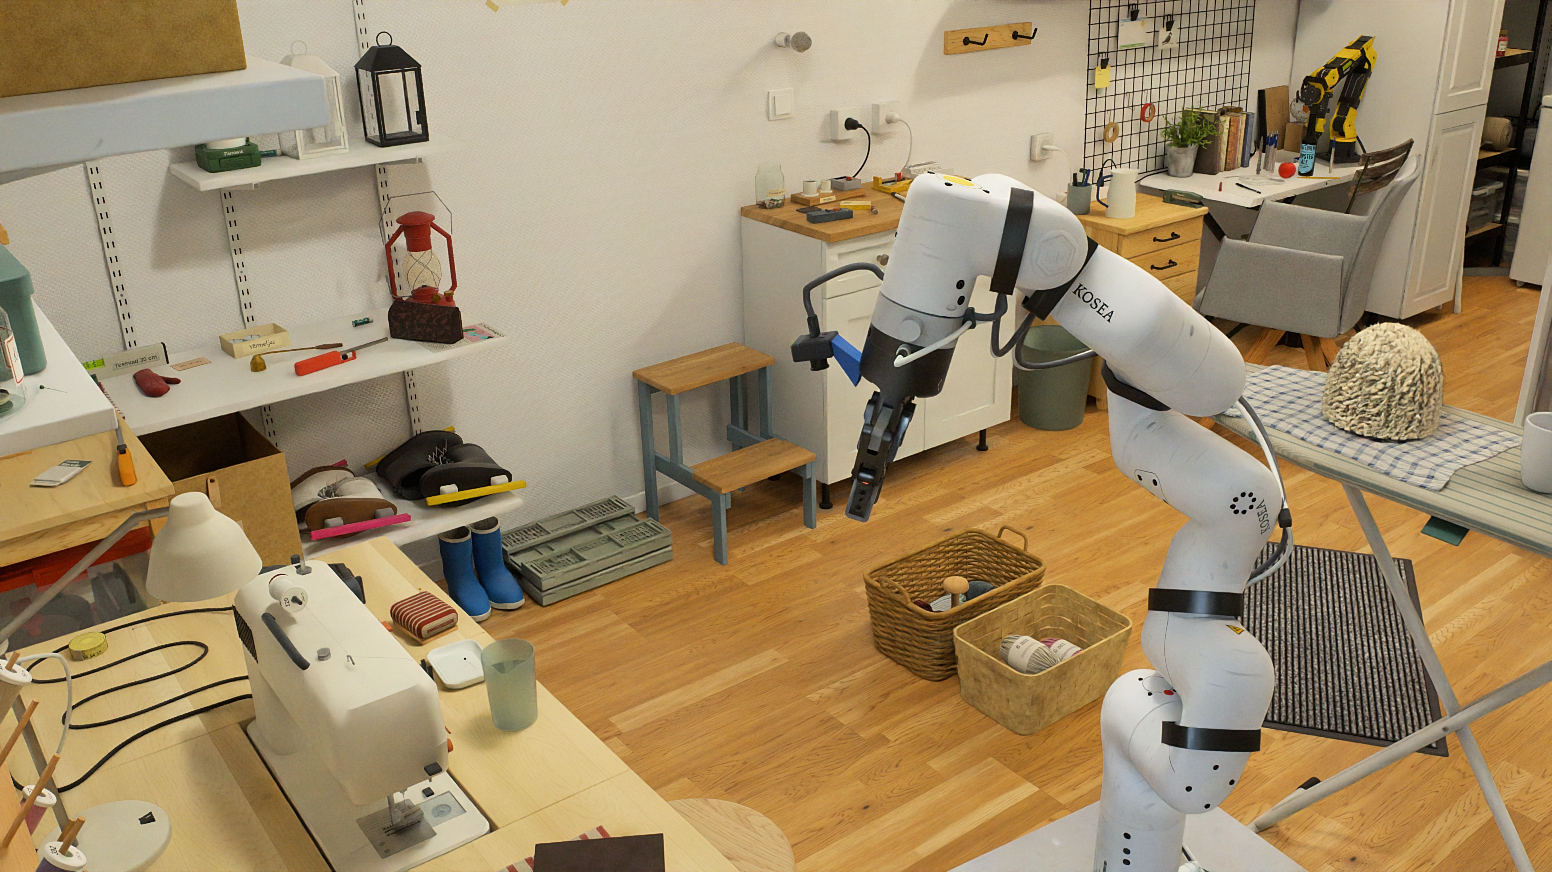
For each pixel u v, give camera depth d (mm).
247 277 2942
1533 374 3391
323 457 3201
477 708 1686
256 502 2735
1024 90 4293
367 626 1484
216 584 1212
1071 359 1319
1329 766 2684
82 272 2738
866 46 3836
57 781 1559
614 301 3578
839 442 3705
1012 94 4265
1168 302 1149
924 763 2734
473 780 1551
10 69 472
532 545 3496
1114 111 4560
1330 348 4209
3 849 789
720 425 3943
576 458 3661
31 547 1963
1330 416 2120
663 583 3457
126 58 495
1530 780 2618
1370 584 3344
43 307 2712
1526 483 1893
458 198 3209
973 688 2884
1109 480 3970
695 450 3914
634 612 3324
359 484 3051
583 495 3715
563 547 3461
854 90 3860
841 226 3489
